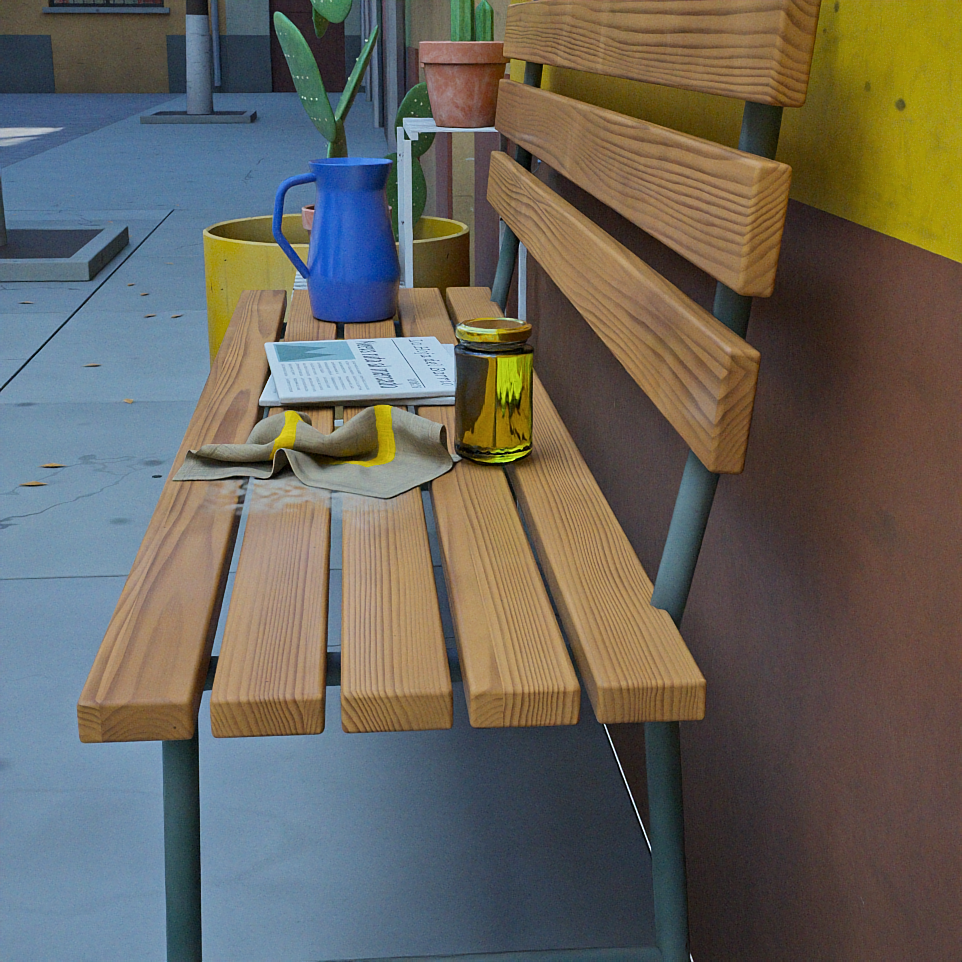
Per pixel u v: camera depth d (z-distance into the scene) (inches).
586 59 58.13
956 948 30.90
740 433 35.06
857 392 36.10
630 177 47.47
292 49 112.58
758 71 33.91
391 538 47.01
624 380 67.31
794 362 41.21
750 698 46.77
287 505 50.35
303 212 97.74
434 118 97.54
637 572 44.07
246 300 88.28
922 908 32.72
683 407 38.12
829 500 38.44
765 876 45.54
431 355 69.94
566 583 43.19
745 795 47.68
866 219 35.27
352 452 54.57
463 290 91.68
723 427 34.98
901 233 33.05
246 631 39.81
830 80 37.66
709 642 52.09
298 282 102.75
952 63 30.06
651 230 43.75
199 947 43.29
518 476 53.80
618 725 71.13
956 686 30.53
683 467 55.56
